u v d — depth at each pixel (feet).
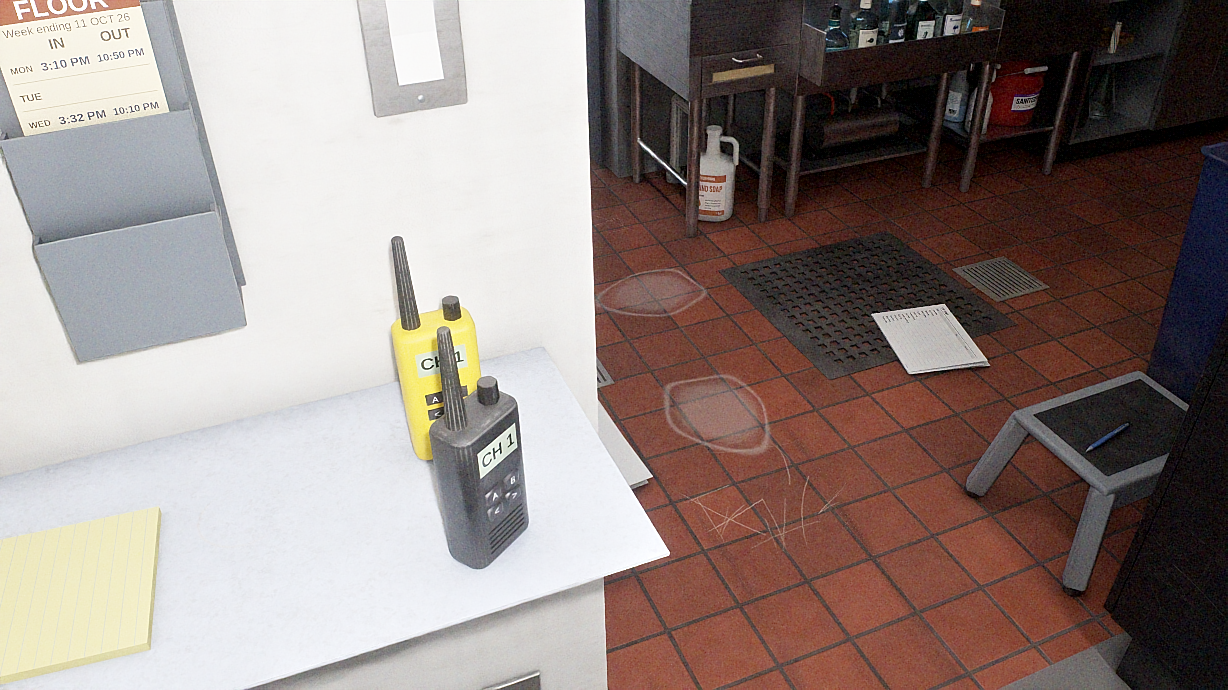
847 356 8.071
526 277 2.632
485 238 2.517
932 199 10.568
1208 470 4.513
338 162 2.252
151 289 2.028
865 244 9.686
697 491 6.763
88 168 1.889
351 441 2.427
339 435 2.447
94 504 2.240
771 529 6.445
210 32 1.989
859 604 5.898
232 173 2.166
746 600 5.942
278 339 2.437
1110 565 6.109
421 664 3.319
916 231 9.946
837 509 6.591
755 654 5.603
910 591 5.975
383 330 2.545
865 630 5.732
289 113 2.145
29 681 1.823
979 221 10.123
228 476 2.321
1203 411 4.469
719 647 5.650
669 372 7.944
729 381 7.830
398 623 1.946
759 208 10.081
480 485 1.928
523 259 2.598
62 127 1.859
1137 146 11.757
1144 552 5.015
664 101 10.804
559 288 2.695
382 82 2.175
